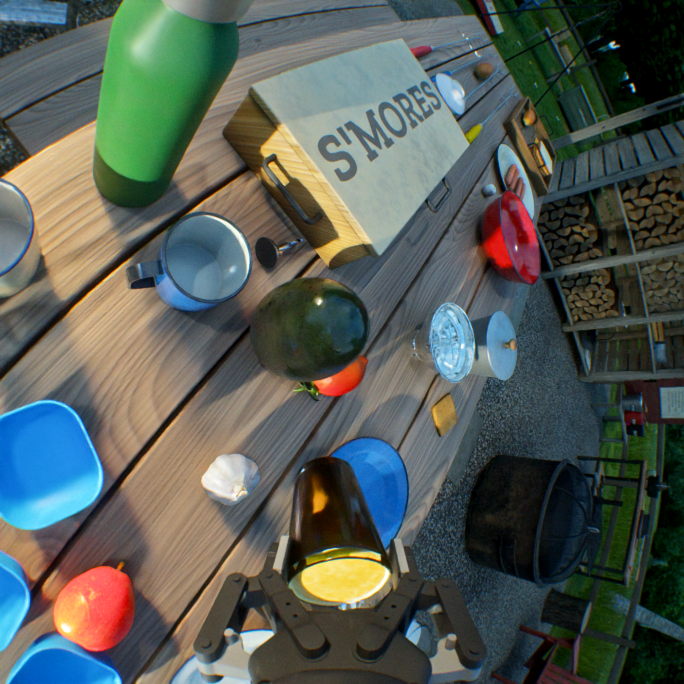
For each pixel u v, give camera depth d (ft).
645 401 12.676
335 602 0.724
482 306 2.447
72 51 1.642
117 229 1.029
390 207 1.405
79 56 1.677
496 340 1.858
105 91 0.602
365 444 1.552
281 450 1.346
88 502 0.790
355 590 0.716
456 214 2.405
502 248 2.247
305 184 1.274
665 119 66.943
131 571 0.933
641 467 9.604
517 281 2.417
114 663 0.818
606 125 7.335
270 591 0.533
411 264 1.962
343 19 3.392
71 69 1.652
